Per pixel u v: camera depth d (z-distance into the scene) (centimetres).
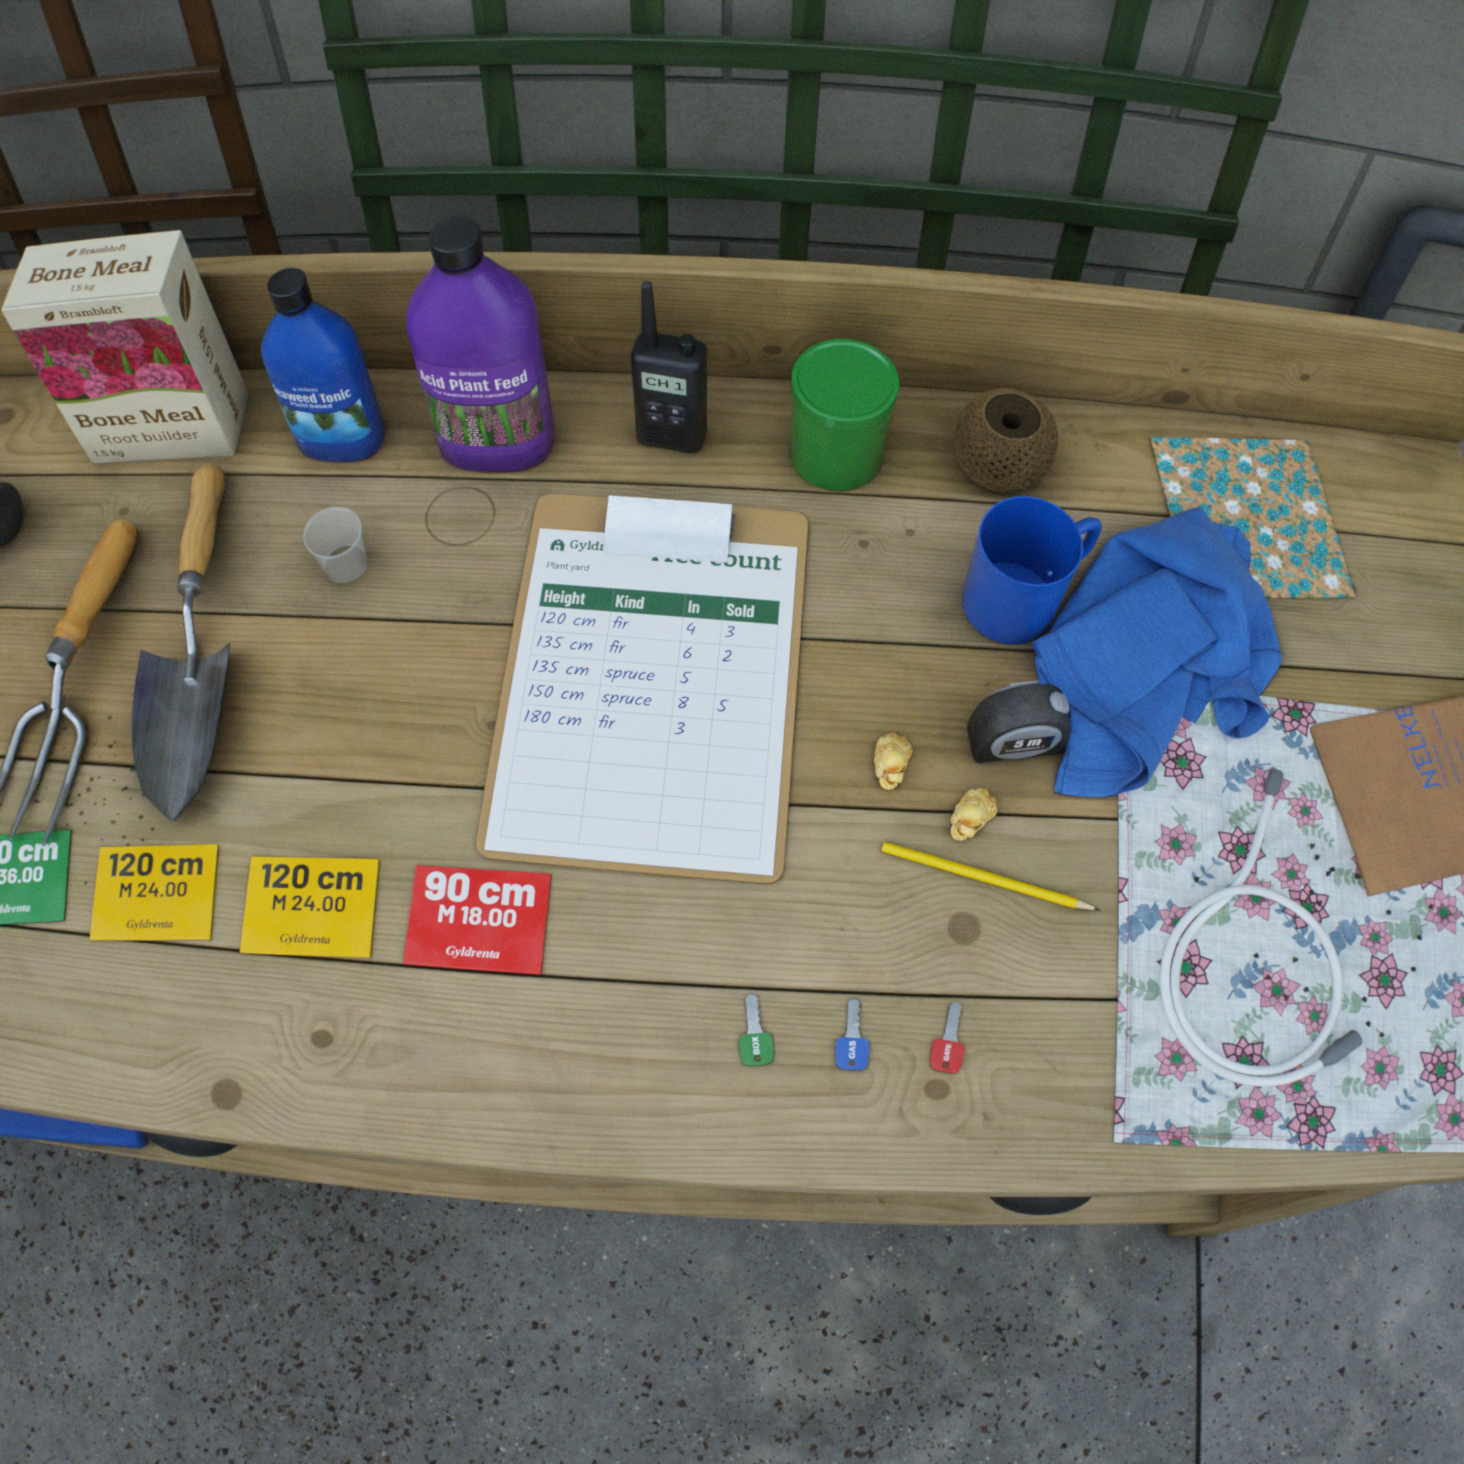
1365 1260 160.2
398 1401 152.2
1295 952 94.8
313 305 98.7
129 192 125.9
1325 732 102.3
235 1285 157.6
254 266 105.8
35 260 95.9
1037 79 113.1
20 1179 161.8
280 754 100.7
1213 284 144.0
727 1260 161.2
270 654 104.5
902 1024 92.7
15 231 129.6
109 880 95.7
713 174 125.4
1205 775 101.0
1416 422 114.4
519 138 124.1
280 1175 145.4
